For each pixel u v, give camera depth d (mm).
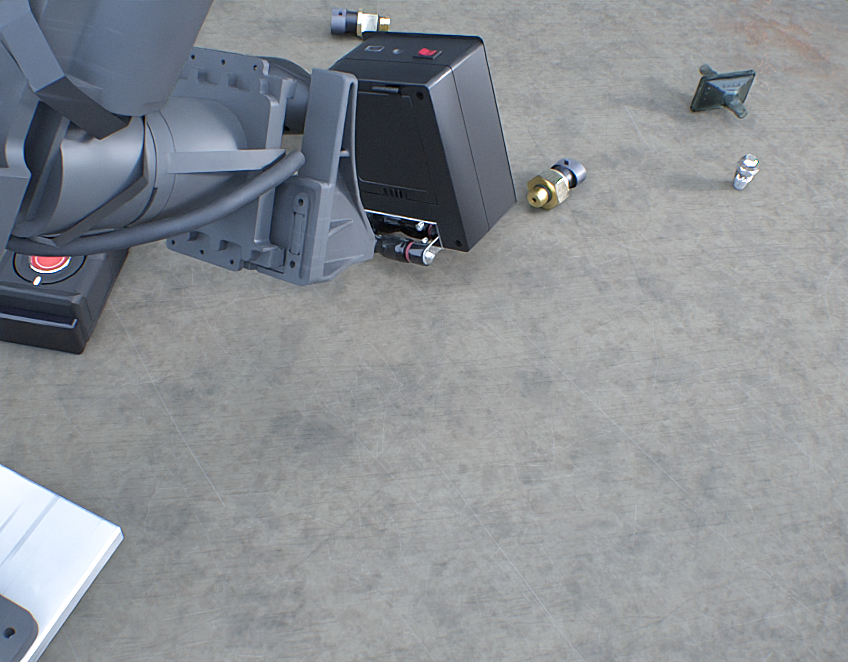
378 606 518
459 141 598
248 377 605
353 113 436
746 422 616
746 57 881
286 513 549
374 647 504
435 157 596
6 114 322
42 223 356
